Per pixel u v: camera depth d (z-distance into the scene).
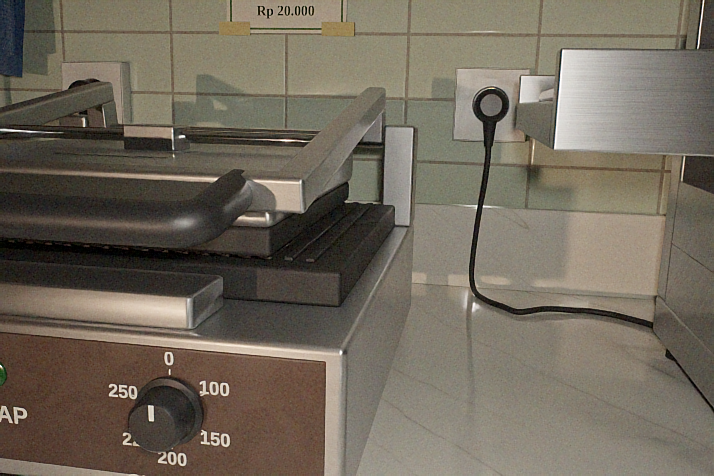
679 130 0.303
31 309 0.352
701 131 0.302
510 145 0.799
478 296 0.771
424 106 0.808
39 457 0.361
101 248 0.418
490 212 0.801
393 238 0.581
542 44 0.771
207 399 0.337
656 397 0.523
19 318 0.352
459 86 0.776
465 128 0.784
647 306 0.763
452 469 0.413
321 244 0.432
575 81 0.307
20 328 0.349
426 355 0.598
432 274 0.828
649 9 0.745
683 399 0.521
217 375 0.333
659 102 0.302
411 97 0.808
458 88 0.777
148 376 0.340
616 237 0.781
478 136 0.783
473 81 0.772
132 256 0.399
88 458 0.356
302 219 0.444
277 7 0.813
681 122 0.302
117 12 0.852
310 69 0.823
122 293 0.341
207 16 0.833
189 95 0.856
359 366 0.361
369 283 0.436
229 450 0.340
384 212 0.580
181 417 0.322
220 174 0.354
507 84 0.766
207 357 0.332
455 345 0.625
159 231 0.301
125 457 0.352
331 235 0.461
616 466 0.421
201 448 0.343
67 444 0.356
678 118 0.302
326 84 0.823
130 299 0.341
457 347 0.620
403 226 0.637
